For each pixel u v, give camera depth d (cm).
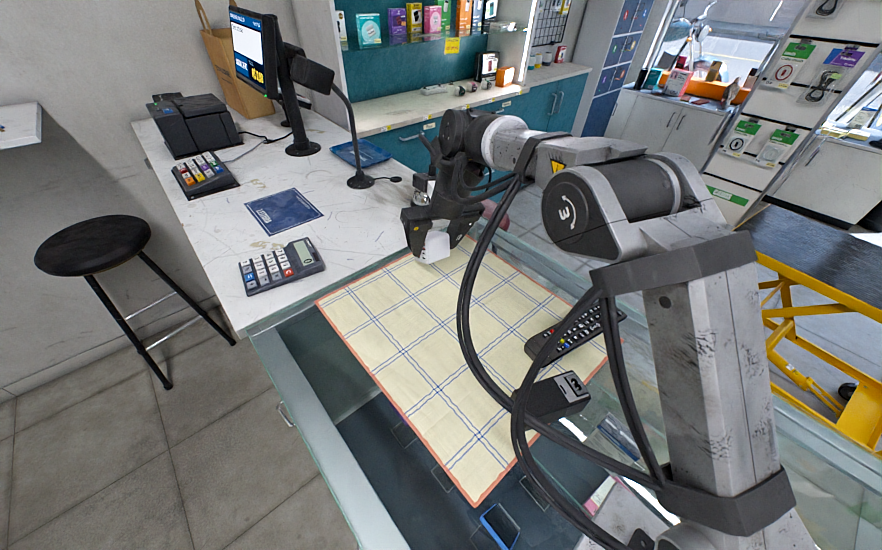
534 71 225.5
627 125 320.7
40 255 105.5
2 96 97.6
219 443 128.3
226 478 119.8
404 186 88.4
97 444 127.1
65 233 113.6
